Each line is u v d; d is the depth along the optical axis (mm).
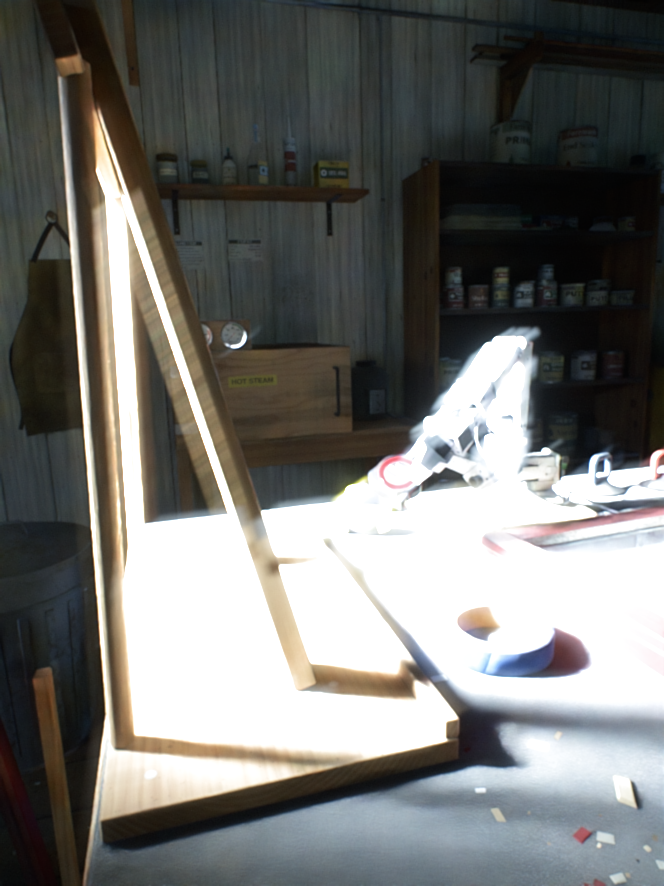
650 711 472
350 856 353
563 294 2746
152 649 554
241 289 2614
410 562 780
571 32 2784
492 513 906
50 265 2362
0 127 2270
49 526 1772
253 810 389
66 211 2380
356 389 2329
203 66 2418
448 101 2710
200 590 675
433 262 2463
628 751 430
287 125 2484
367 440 2173
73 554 1629
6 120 2275
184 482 2018
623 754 427
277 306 2669
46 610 1586
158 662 532
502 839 361
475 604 607
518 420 883
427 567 762
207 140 2471
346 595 640
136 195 387
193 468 2022
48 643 1604
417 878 337
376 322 2805
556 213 2923
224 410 427
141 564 745
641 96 2962
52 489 2554
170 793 381
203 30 2395
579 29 2816
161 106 2403
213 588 679
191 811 377
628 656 549
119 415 2513
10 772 1060
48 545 1635
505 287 2637
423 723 440
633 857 346
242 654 540
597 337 3112
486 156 2804
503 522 864
